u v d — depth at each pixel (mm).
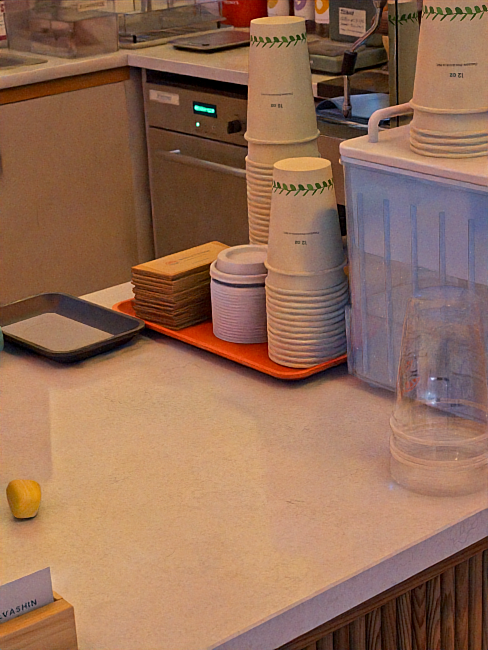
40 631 1012
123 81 3620
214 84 3518
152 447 1380
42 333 1684
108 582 1144
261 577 1139
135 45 3628
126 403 1484
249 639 1075
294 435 1390
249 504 1258
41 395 1516
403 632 1251
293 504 1254
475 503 1239
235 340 1625
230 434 1399
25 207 3516
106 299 1801
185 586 1132
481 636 1333
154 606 1106
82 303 1729
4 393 1526
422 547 1188
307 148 1665
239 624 1076
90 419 1450
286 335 1534
